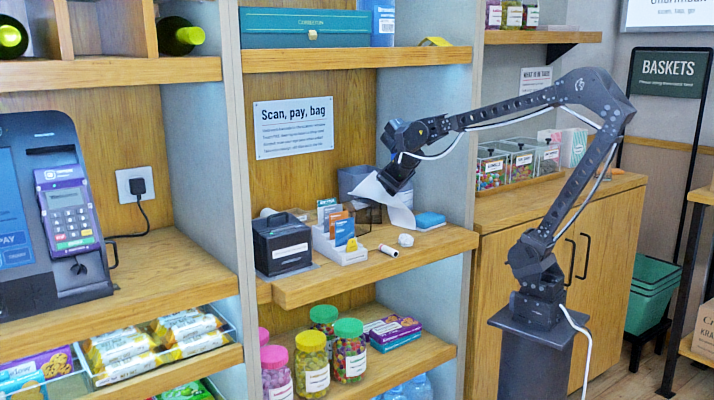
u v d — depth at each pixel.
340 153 1.687
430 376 1.747
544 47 2.172
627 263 2.125
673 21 2.266
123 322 0.993
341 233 1.282
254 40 1.068
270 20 1.075
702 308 2.082
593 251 1.939
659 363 2.428
